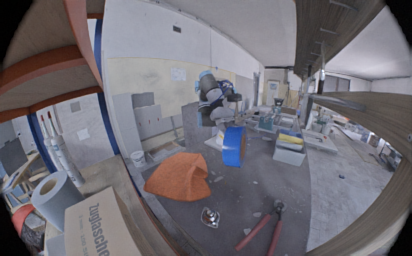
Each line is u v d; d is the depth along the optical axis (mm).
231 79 3971
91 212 105
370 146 1328
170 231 726
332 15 97
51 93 130
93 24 677
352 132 2507
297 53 481
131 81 1519
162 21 1513
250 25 2290
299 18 188
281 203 270
